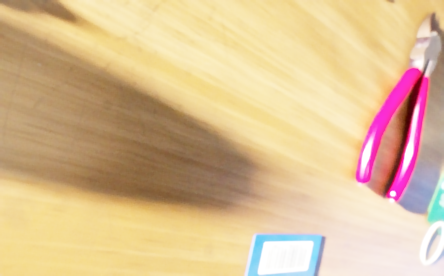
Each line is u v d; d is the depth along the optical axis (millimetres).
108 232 135
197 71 147
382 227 251
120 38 127
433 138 277
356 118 215
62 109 119
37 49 112
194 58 145
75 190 125
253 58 163
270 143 177
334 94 200
